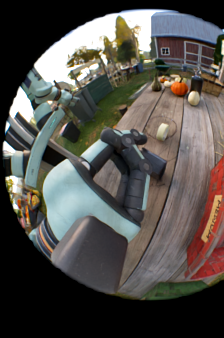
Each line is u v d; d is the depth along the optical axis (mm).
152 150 268
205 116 312
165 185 217
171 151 258
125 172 123
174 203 193
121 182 114
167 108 356
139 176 95
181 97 397
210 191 175
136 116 354
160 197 205
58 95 147
